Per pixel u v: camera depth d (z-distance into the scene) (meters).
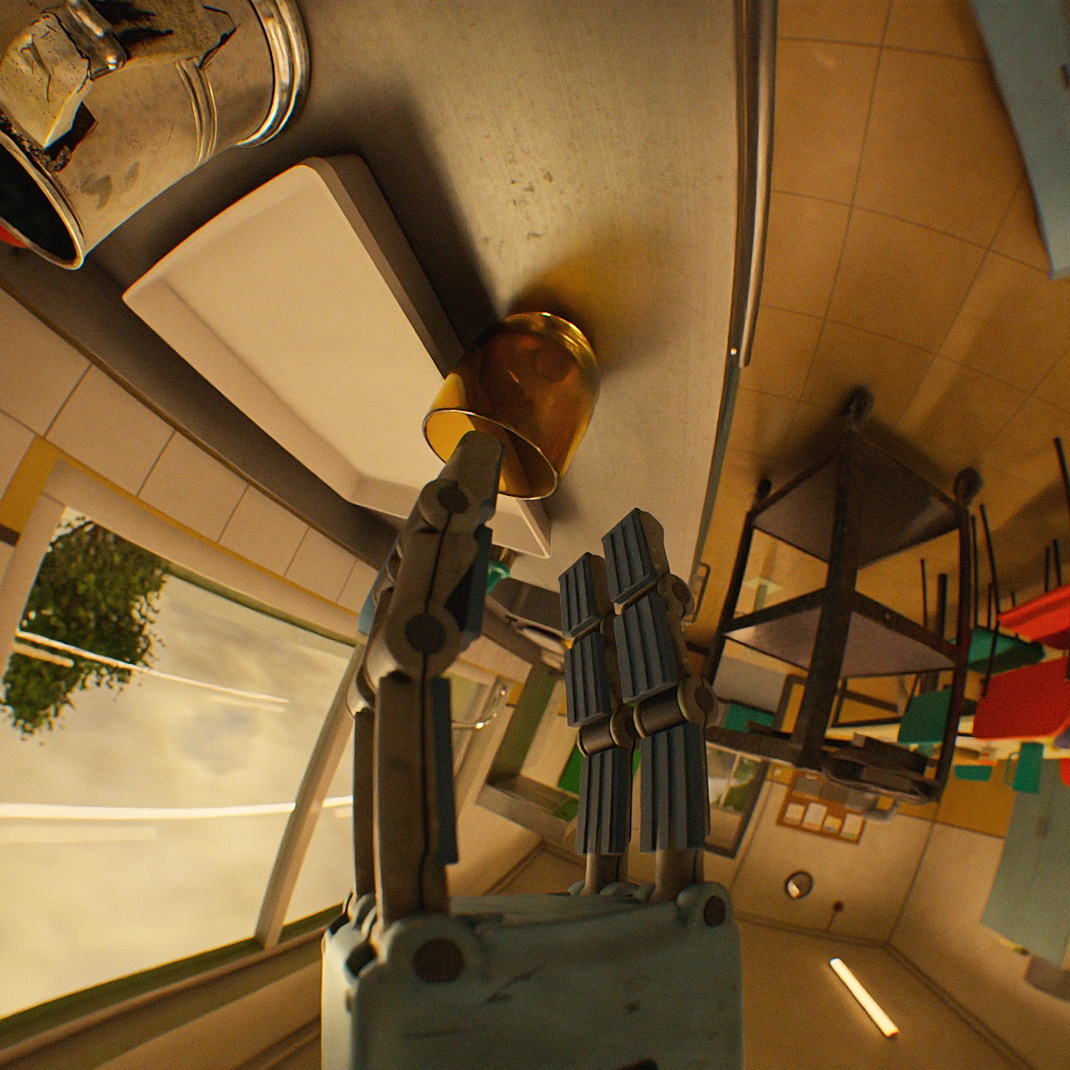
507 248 0.171
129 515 0.441
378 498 0.578
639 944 0.059
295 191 0.150
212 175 0.140
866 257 0.630
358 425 0.420
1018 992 1.021
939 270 0.543
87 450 0.309
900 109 0.318
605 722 0.125
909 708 1.252
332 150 0.128
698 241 0.134
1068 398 0.531
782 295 0.845
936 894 2.382
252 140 0.111
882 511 1.125
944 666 0.872
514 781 2.132
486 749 1.811
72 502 0.351
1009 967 1.194
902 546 1.218
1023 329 0.504
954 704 0.773
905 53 0.237
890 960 2.305
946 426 0.885
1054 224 0.255
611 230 0.145
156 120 0.058
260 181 0.147
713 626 3.715
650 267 0.156
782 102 0.418
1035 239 0.344
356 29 0.070
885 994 1.728
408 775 0.061
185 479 0.450
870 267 0.646
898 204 0.479
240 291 0.245
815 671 0.806
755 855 3.555
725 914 0.070
